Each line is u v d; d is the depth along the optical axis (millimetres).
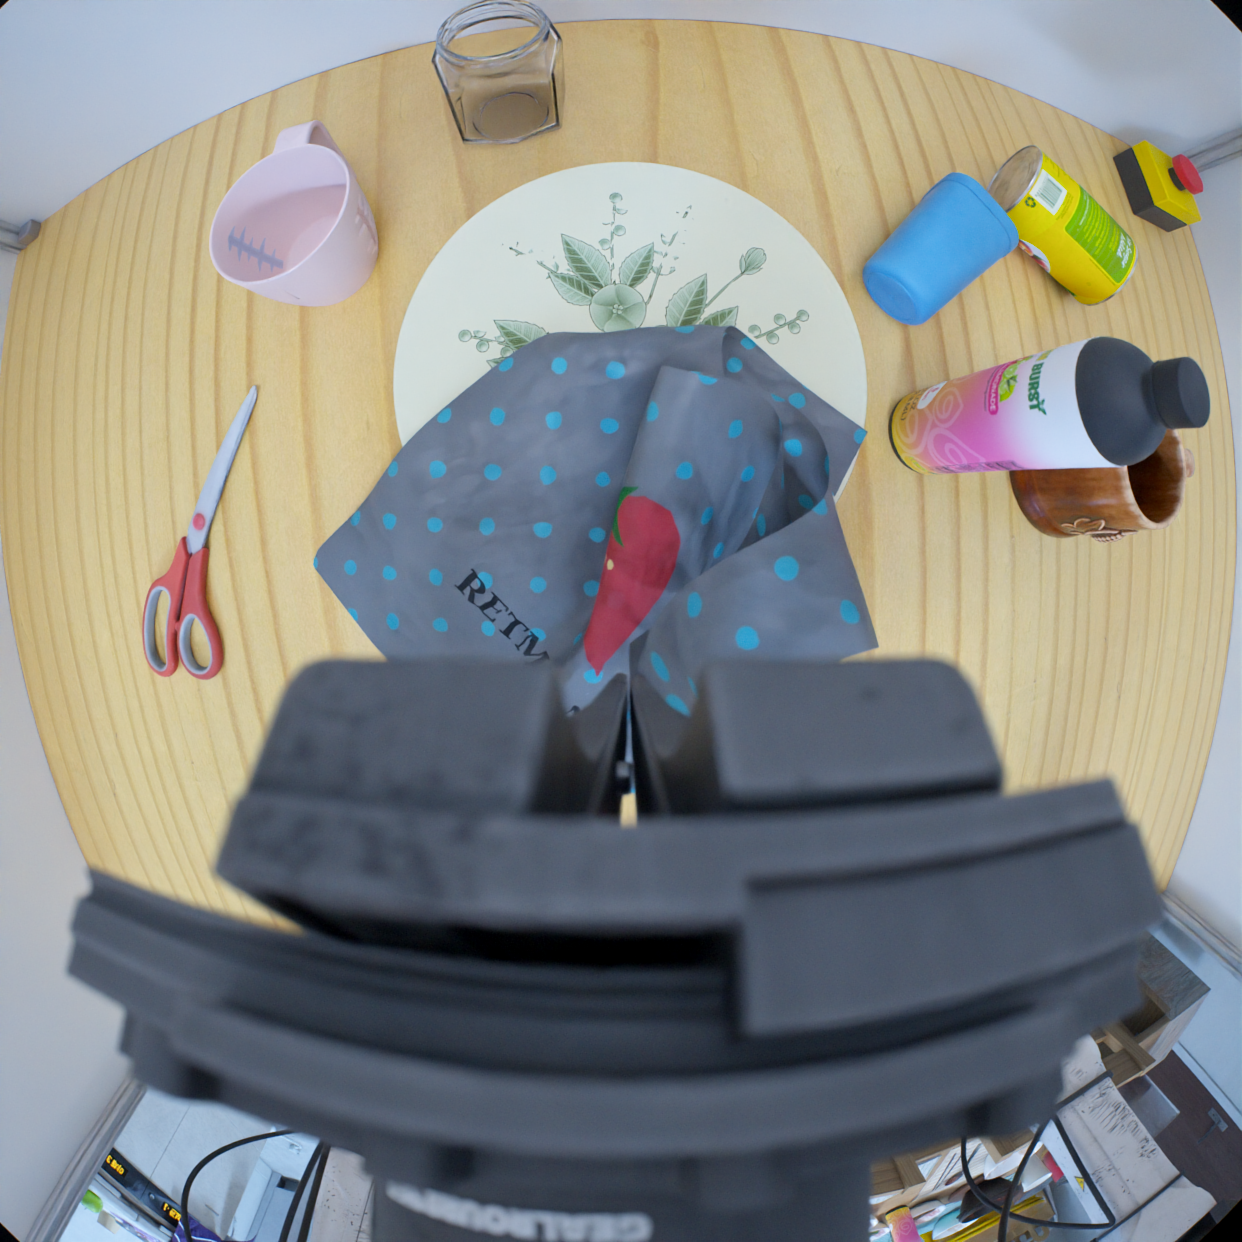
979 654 347
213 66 199
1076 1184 131
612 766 86
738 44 262
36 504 307
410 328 283
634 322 296
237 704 341
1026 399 185
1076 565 337
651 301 293
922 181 284
